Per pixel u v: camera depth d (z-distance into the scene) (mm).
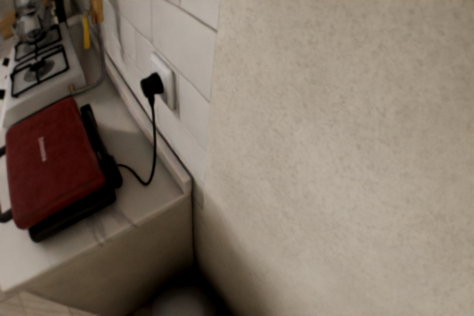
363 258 220
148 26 401
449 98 108
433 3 90
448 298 139
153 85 411
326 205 238
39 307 917
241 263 528
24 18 612
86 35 538
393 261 188
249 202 369
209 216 555
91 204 455
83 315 980
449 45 94
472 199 111
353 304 260
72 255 418
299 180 257
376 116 158
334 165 210
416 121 133
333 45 161
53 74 619
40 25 677
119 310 907
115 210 500
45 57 640
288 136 243
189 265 1024
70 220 430
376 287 217
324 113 196
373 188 183
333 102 184
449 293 138
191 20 288
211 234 611
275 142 263
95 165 438
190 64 336
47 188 385
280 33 194
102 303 718
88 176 418
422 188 145
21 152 418
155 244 643
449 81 104
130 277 702
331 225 243
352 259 235
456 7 80
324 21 157
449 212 129
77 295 553
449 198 127
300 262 324
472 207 112
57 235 434
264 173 304
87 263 480
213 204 498
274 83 227
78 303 594
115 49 664
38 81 589
